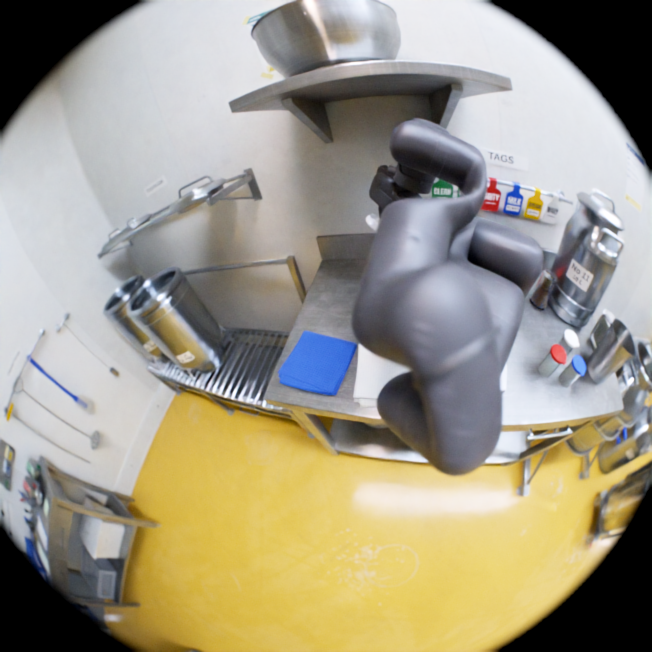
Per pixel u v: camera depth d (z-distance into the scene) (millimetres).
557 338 407
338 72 207
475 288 134
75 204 760
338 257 855
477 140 411
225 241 1016
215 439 1413
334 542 853
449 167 219
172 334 940
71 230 793
